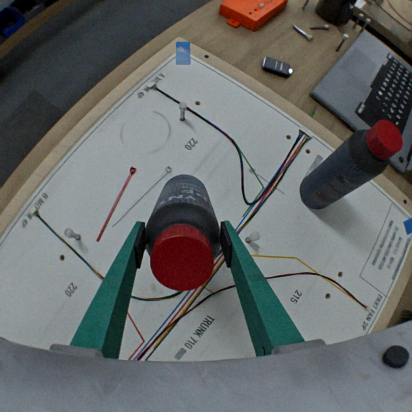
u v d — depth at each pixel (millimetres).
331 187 307
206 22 492
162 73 420
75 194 349
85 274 321
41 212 335
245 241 357
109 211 348
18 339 278
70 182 352
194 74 425
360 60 497
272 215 371
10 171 1204
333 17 525
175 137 388
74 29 1526
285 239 363
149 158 375
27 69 1397
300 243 364
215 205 366
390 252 375
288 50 493
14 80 1365
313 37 518
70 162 360
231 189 375
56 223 334
